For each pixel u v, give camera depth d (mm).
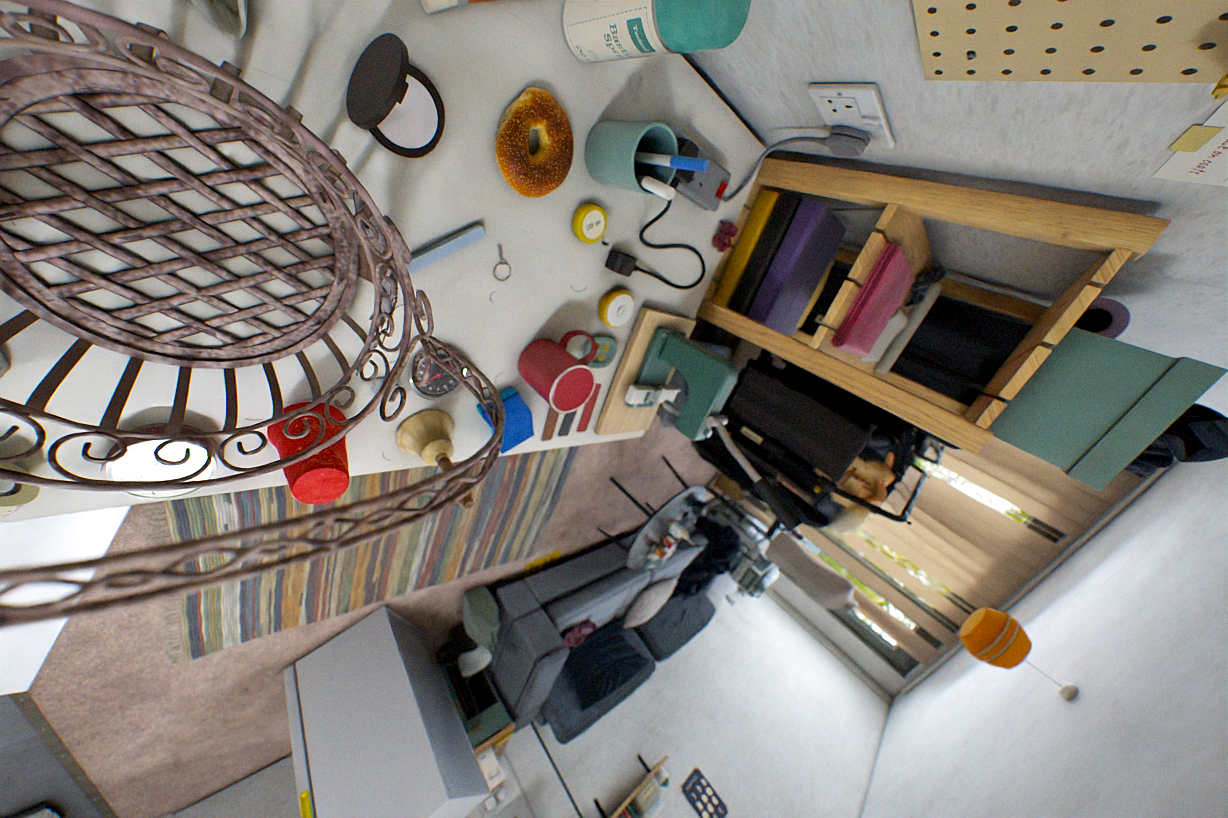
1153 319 708
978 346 1215
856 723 3133
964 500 3001
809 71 430
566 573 2396
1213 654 1272
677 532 2360
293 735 1341
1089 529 2506
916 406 555
